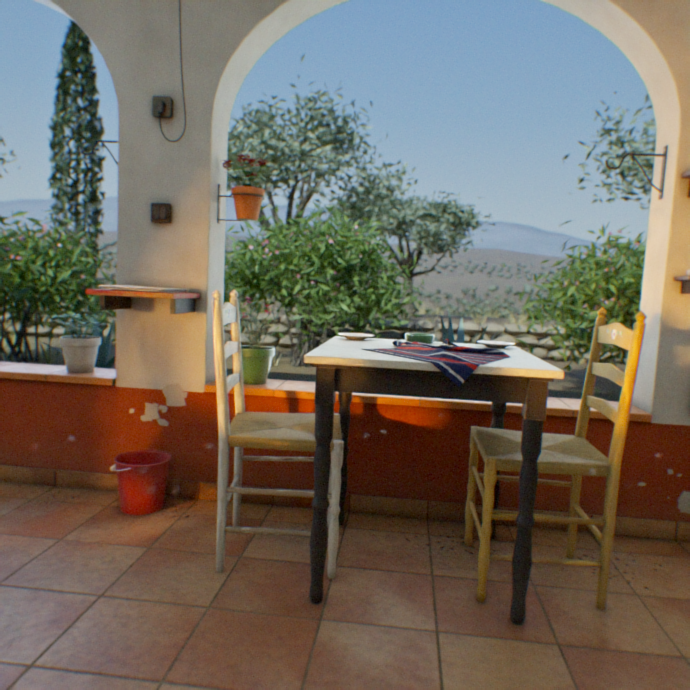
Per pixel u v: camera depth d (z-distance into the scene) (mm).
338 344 1979
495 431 2101
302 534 1876
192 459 2513
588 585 1923
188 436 2506
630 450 2317
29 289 5719
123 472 2288
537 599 1818
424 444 2402
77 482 2572
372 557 2049
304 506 2473
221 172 2525
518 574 1654
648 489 2324
